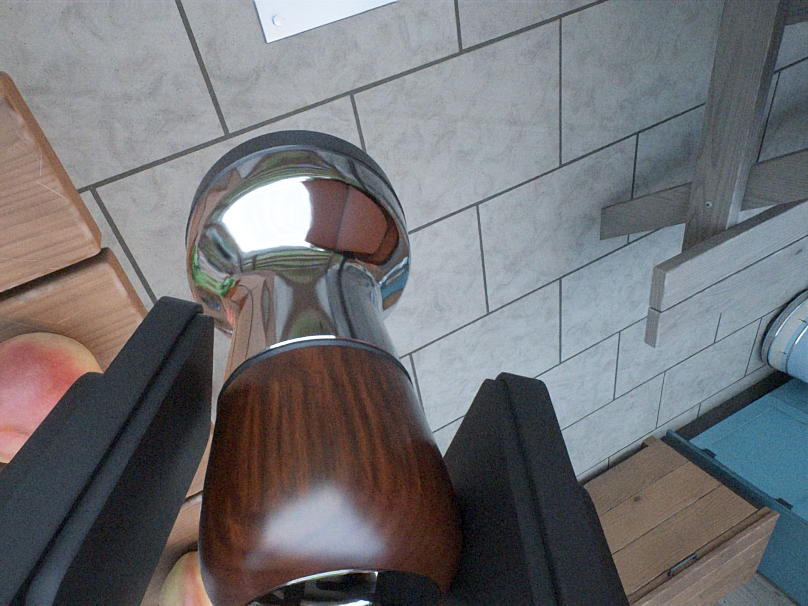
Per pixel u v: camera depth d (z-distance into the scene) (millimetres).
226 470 57
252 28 962
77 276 321
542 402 59
